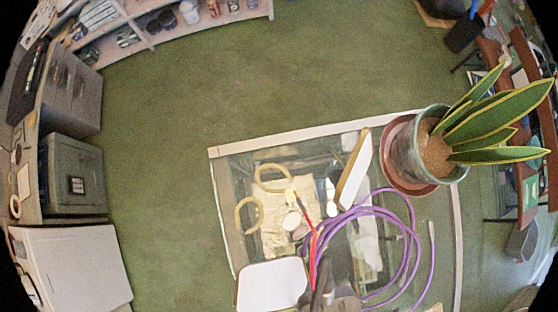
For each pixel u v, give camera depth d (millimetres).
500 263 1270
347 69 1468
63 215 1041
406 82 1458
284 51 1485
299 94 1446
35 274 485
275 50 1487
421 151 392
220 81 1462
